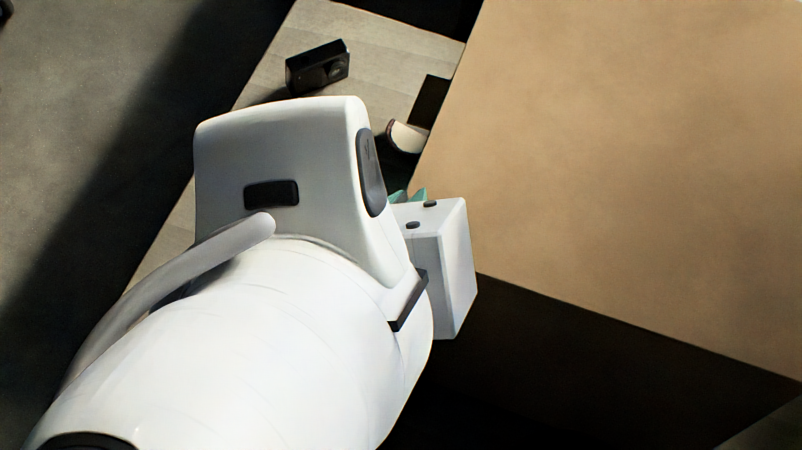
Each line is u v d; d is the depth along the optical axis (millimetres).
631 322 565
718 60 641
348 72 933
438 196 615
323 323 272
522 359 676
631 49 652
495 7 679
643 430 695
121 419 212
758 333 554
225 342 240
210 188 327
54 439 217
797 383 542
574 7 673
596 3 672
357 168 304
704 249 581
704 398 610
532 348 653
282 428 224
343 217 304
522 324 627
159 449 205
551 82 646
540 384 701
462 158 626
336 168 303
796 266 570
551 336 625
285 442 223
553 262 587
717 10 660
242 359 235
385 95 928
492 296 611
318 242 306
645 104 631
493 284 596
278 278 286
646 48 651
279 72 953
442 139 634
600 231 593
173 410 214
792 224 583
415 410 784
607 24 663
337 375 253
